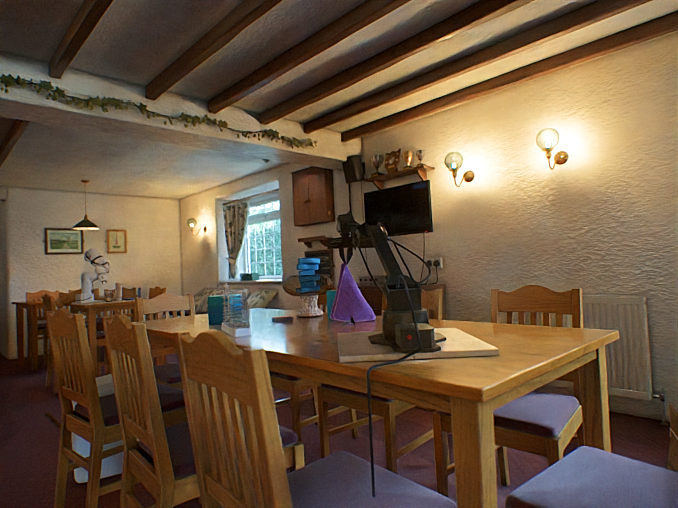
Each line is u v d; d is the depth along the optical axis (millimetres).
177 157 4725
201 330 1785
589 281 2857
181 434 1416
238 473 853
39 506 1923
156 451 1169
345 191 4474
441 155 3656
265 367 716
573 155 2918
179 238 7252
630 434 2403
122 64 2607
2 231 5928
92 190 6270
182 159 4815
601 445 1291
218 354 809
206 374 871
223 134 3286
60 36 2278
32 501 1970
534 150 3101
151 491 1254
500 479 1926
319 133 3939
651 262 2614
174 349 2716
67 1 1994
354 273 4393
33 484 2135
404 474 2066
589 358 1254
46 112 2621
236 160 4961
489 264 3354
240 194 6120
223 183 6195
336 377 1114
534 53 2704
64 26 2191
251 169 5422
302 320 1974
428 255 3754
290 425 2786
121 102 2778
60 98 2577
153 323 2133
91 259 4270
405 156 3779
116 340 1335
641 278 2651
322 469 1125
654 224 2602
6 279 5706
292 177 4908
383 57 2580
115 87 2789
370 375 981
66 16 2109
